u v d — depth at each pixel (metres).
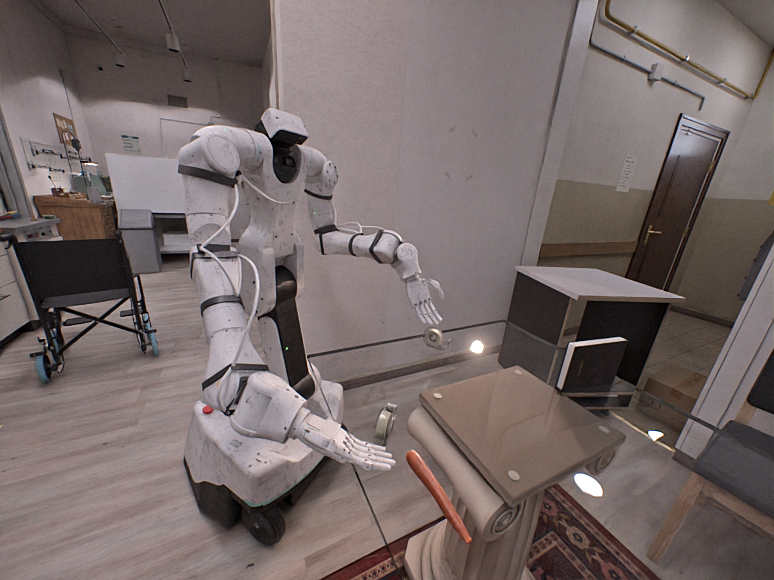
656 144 2.639
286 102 1.310
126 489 1.245
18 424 1.526
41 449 1.398
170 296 3.306
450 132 1.709
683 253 3.590
